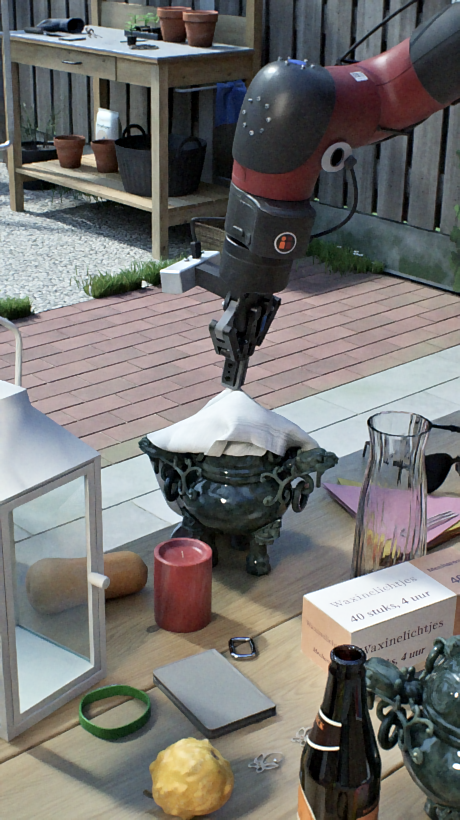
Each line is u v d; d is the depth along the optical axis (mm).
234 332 1271
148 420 3715
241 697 1148
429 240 4993
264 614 1302
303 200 1227
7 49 2551
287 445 1345
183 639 1256
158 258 5318
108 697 1163
